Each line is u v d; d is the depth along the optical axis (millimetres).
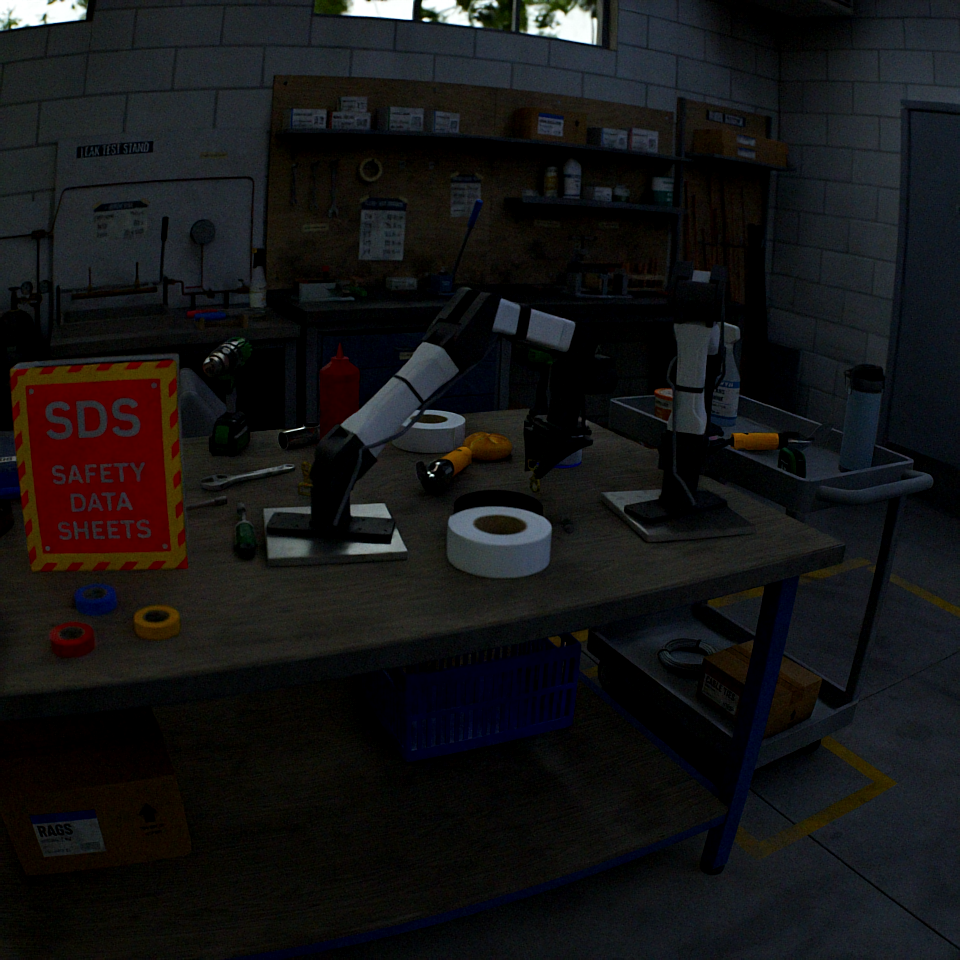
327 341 3197
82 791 1272
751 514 1585
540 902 1632
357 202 3735
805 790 1983
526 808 1643
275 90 3407
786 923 1526
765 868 1709
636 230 4422
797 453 1802
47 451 1141
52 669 937
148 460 1186
